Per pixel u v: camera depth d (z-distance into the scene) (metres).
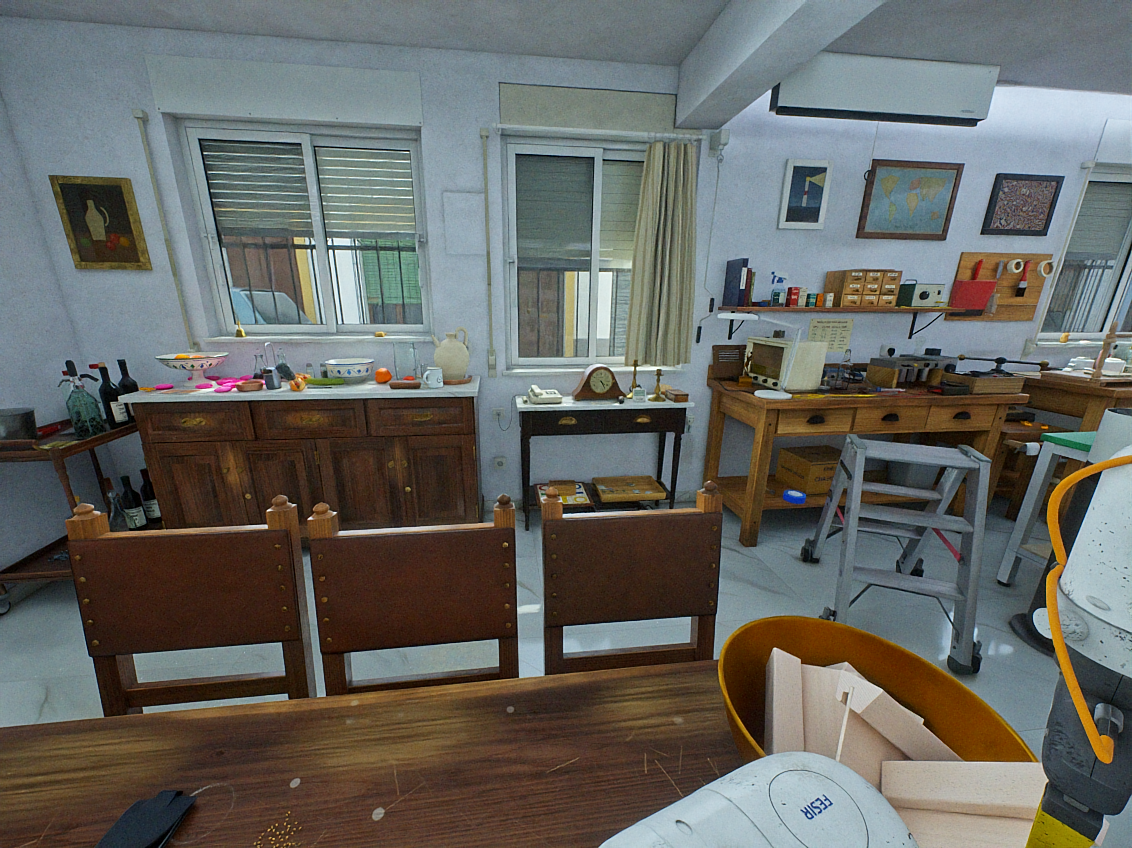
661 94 2.344
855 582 2.200
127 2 1.845
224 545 0.787
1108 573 0.268
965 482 1.797
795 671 0.574
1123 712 0.276
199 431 2.103
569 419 2.458
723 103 2.099
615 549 0.860
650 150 2.357
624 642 1.802
